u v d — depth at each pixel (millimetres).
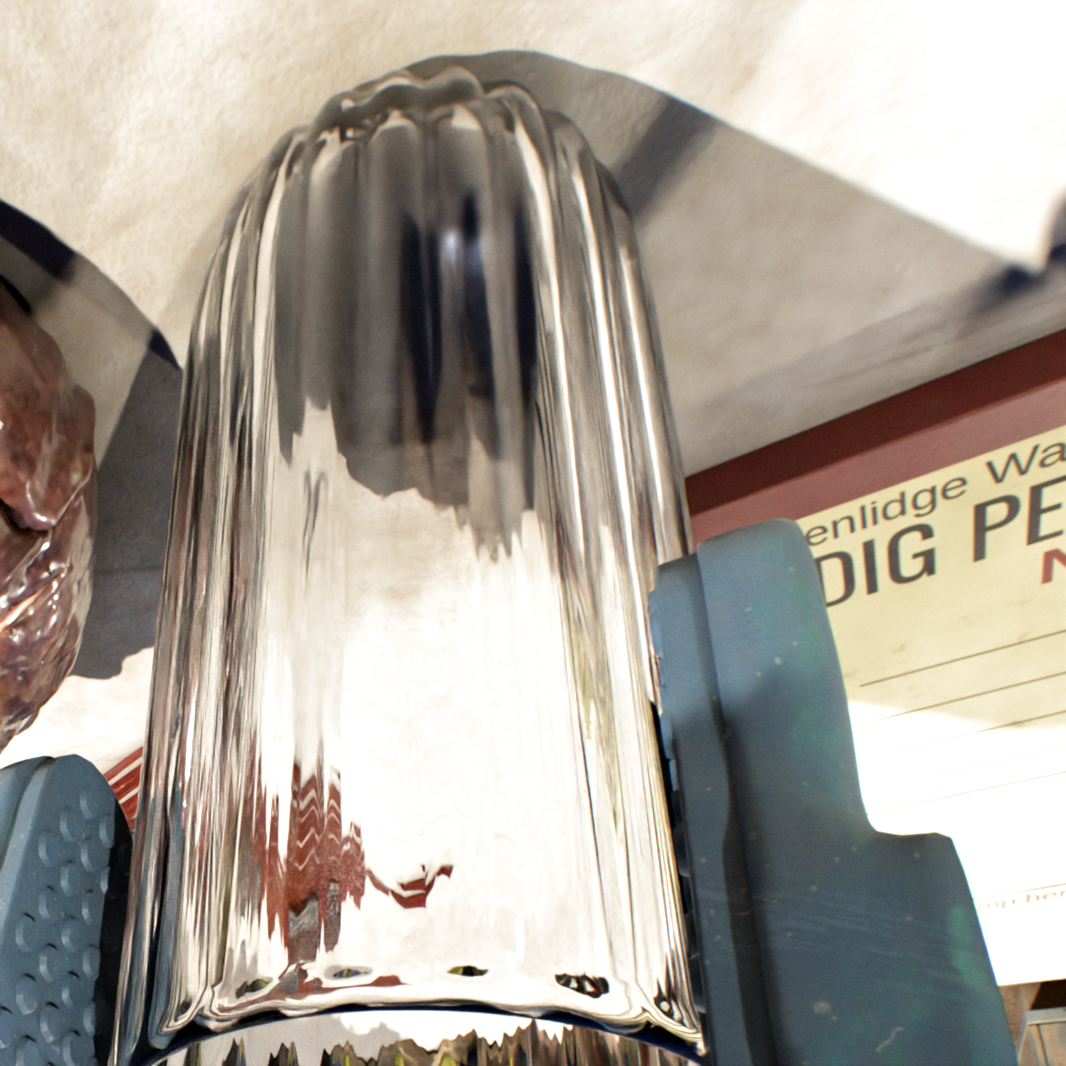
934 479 157
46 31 130
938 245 138
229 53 130
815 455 159
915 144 129
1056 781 208
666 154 133
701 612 75
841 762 65
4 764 261
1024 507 159
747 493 163
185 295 156
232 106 135
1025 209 133
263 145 138
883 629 182
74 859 110
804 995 57
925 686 192
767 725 67
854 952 57
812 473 159
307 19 126
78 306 160
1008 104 124
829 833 61
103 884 114
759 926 61
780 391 157
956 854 58
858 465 156
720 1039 59
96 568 203
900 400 154
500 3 122
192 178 142
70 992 105
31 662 175
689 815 67
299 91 132
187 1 126
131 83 134
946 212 135
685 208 138
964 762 207
